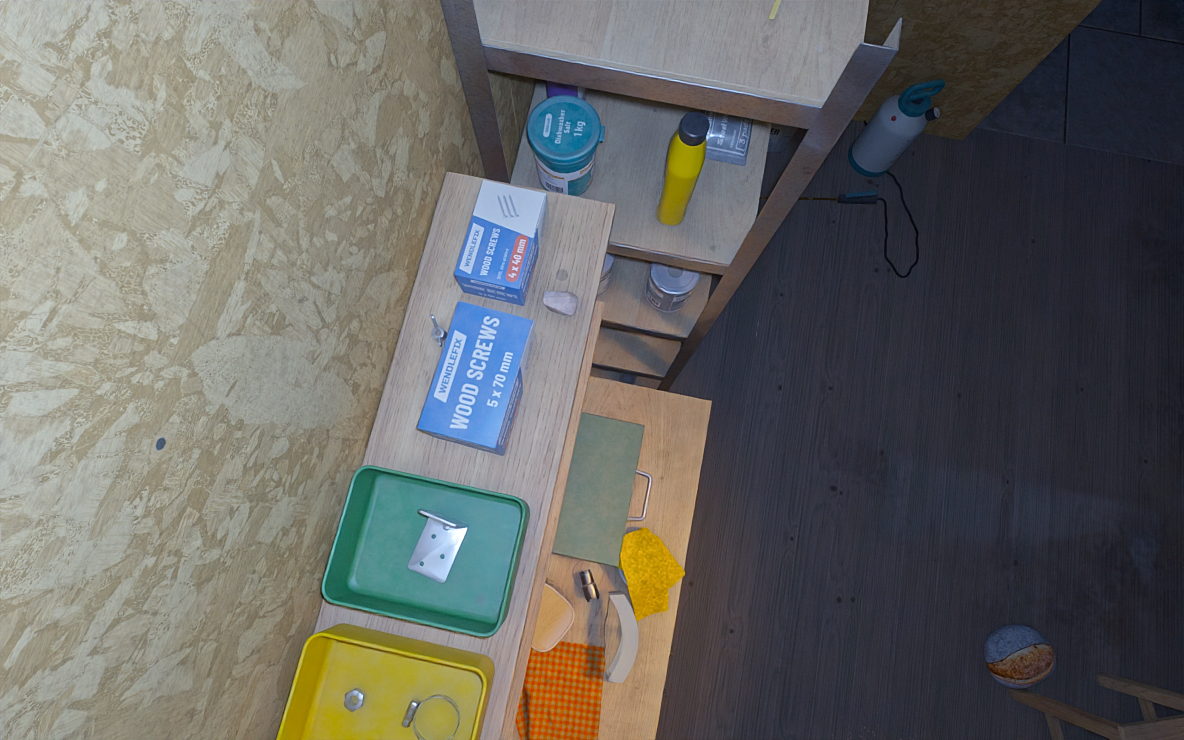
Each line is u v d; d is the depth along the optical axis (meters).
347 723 0.580
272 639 0.524
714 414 2.292
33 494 0.268
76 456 0.286
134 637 0.352
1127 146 2.547
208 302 0.355
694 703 2.075
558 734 1.248
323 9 0.409
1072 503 2.226
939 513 2.216
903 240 2.448
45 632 0.290
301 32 0.390
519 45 0.632
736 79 0.623
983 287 2.406
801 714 2.070
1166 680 2.098
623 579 1.298
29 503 0.267
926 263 2.427
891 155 2.364
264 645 0.512
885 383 2.320
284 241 0.419
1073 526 2.209
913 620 2.136
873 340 2.357
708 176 1.043
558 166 0.926
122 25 0.264
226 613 0.443
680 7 0.642
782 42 0.633
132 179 0.286
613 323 1.418
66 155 0.251
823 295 2.396
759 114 0.655
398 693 0.586
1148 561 2.183
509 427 0.619
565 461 0.957
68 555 0.294
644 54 0.629
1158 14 2.690
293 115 0.400
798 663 2.104
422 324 0.669
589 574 1.297
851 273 2.417
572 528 1.270
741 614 2.138
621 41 0.632
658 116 1.068
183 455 0.361
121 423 0.309
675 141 0.854
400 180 0.593
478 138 0.804
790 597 2.151
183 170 0.316
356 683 0.588
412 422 0.646
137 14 0.270
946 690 2.088
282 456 0.477
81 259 0.268
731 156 1.017
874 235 2.452
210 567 0.412
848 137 2.548
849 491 2.232
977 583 2.164
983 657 2.111
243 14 0.335
